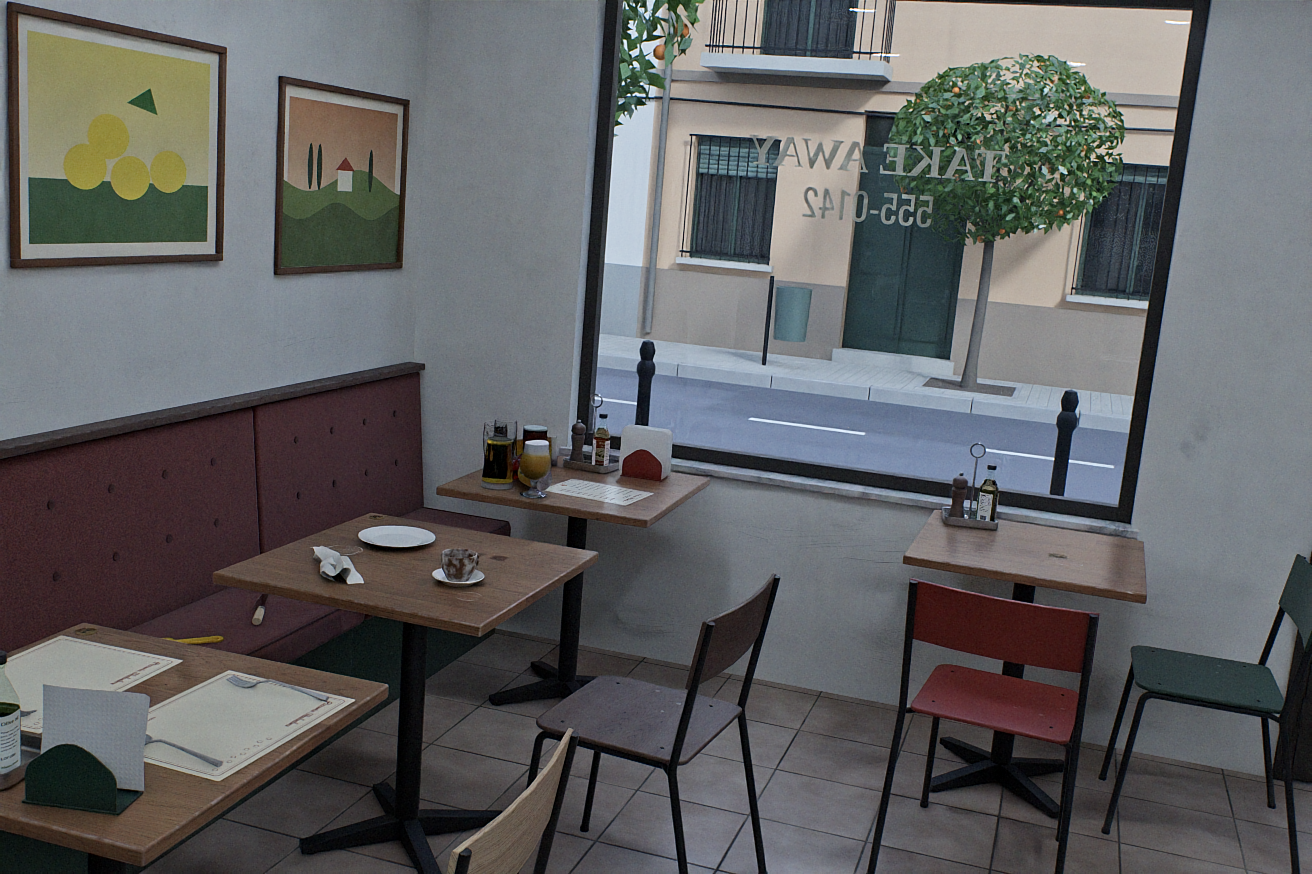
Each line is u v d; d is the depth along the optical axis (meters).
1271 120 3.952
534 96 4.675
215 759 2.079
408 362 4.901
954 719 3.327
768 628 4.706
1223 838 3.786
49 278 3.182
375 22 4.416
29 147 3.063
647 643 4.864
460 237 4.849
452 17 4.726
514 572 3.244
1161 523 4.229
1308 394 4.035
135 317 3.490
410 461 4.872
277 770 2.127
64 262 3.198
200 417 3.709
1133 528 4.258
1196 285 4.087
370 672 4.096
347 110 4.318
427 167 4.848
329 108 4.217
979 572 3.650
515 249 4.788
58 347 3.241
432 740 4.007
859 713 4.502
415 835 3.314
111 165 3.324
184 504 3.654
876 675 4.606
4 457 3.017
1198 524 4.194
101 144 3.281
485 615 2.907
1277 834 3.841
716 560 4.728
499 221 4.791
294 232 4.124
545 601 4.970
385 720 4.125
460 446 4.983
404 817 3.367
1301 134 3.932
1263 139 3.966
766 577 4.678
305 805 3.535
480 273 4.846
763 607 3.179
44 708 1.956
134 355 3.506
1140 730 4.350
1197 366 4.122
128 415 3.515
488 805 3.621
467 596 3.028
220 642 3.423
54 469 3.185
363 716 4.091
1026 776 3.970
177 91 3.521
